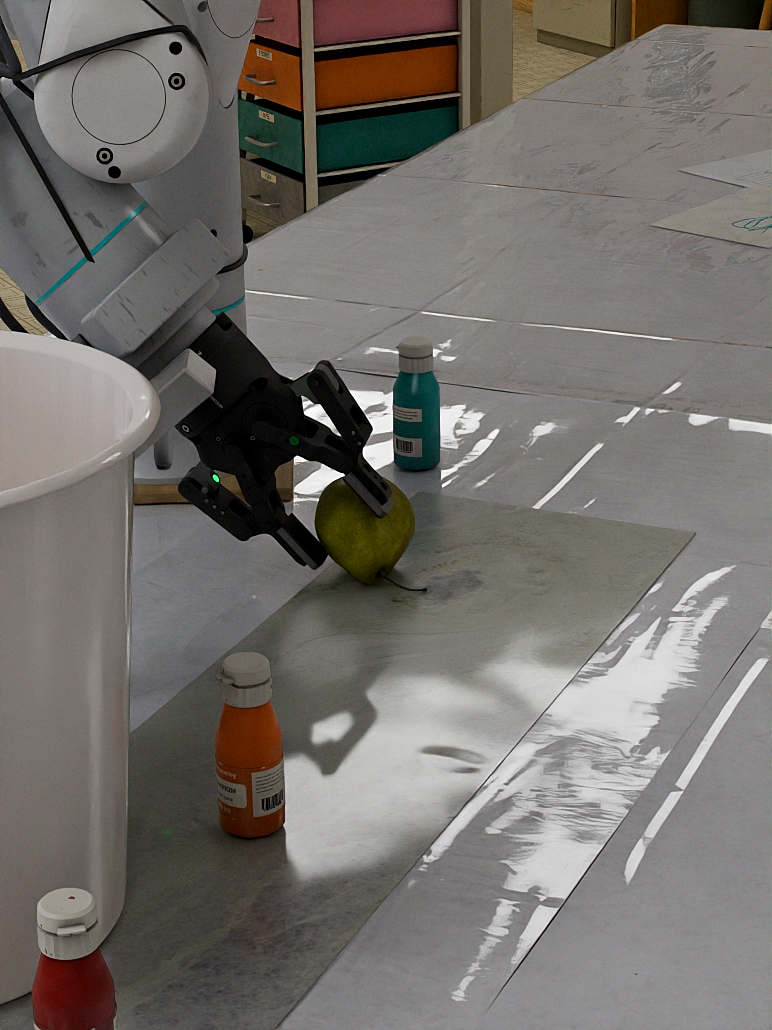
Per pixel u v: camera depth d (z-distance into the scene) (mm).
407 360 1693
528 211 2449
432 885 1170
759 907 1146
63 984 971
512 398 1876
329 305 2135
